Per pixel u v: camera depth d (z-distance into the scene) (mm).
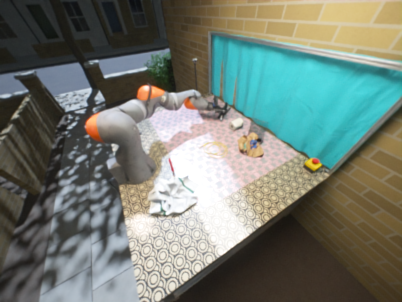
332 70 752
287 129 1103
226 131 1286
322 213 1151
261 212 782
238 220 758
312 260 1209
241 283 1126
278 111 1134
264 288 1102
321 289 1086
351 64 688
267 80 1091
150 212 778
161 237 715
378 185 786
